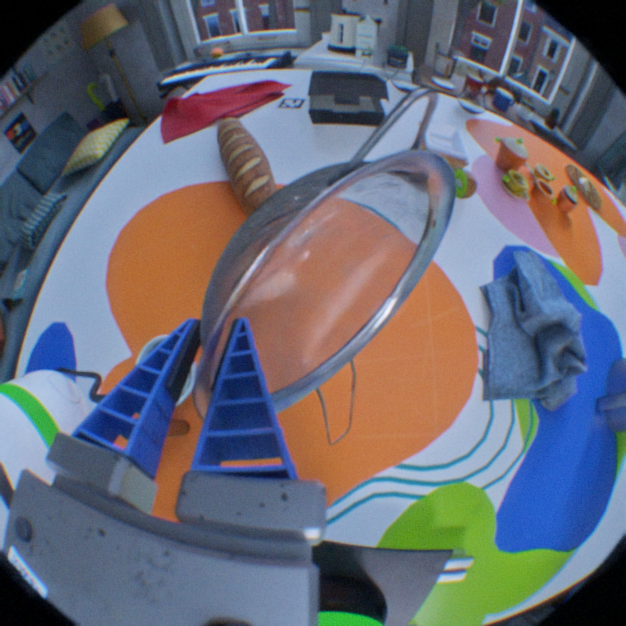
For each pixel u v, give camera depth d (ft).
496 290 1.101
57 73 2.193
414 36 2.448
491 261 1.210
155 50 3.180
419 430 0.978
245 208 1.264
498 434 0.931
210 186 1.459
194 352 0.293
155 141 1.742
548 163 1.551
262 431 0.186
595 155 2.357
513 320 1.043
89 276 1.316
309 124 1.632
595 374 0.939
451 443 0.945
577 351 0.820
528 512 0.754
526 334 1.055
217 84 2.078
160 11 2.134
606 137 1.758
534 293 0.927
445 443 0.948
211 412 0.199
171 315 1.194
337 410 1.027
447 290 1.168
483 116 1.753
